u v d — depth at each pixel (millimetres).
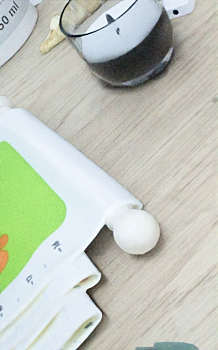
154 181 378
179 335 303
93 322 322
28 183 419
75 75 501
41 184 410
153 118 417
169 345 98
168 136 397
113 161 410
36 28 588
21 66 556
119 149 414
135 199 352
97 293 346
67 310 329
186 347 98
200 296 311
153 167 386
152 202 368
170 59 448
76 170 384
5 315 353
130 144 412
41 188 408
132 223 325
